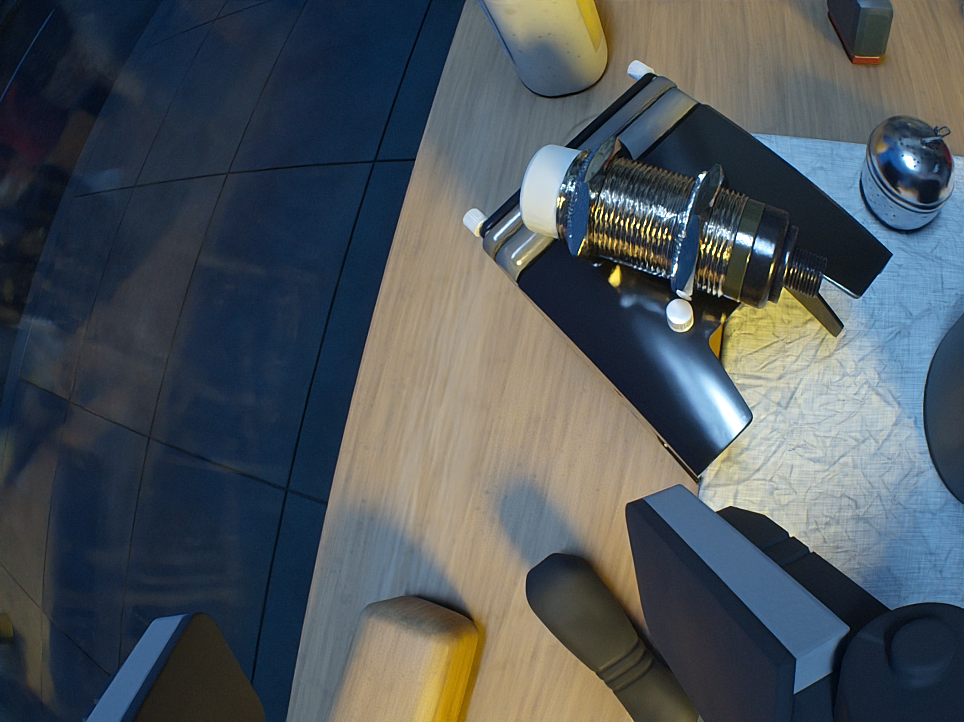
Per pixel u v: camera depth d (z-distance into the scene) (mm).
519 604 259
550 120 315
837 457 217
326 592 299
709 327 162
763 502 227
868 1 200
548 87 308
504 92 333
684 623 53
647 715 199
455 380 300
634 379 168
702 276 142
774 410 235
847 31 232
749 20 280
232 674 66
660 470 250
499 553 269
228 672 65
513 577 264
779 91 264
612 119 188
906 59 233
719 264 136
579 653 215
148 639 58
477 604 267
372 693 229
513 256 194
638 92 188
